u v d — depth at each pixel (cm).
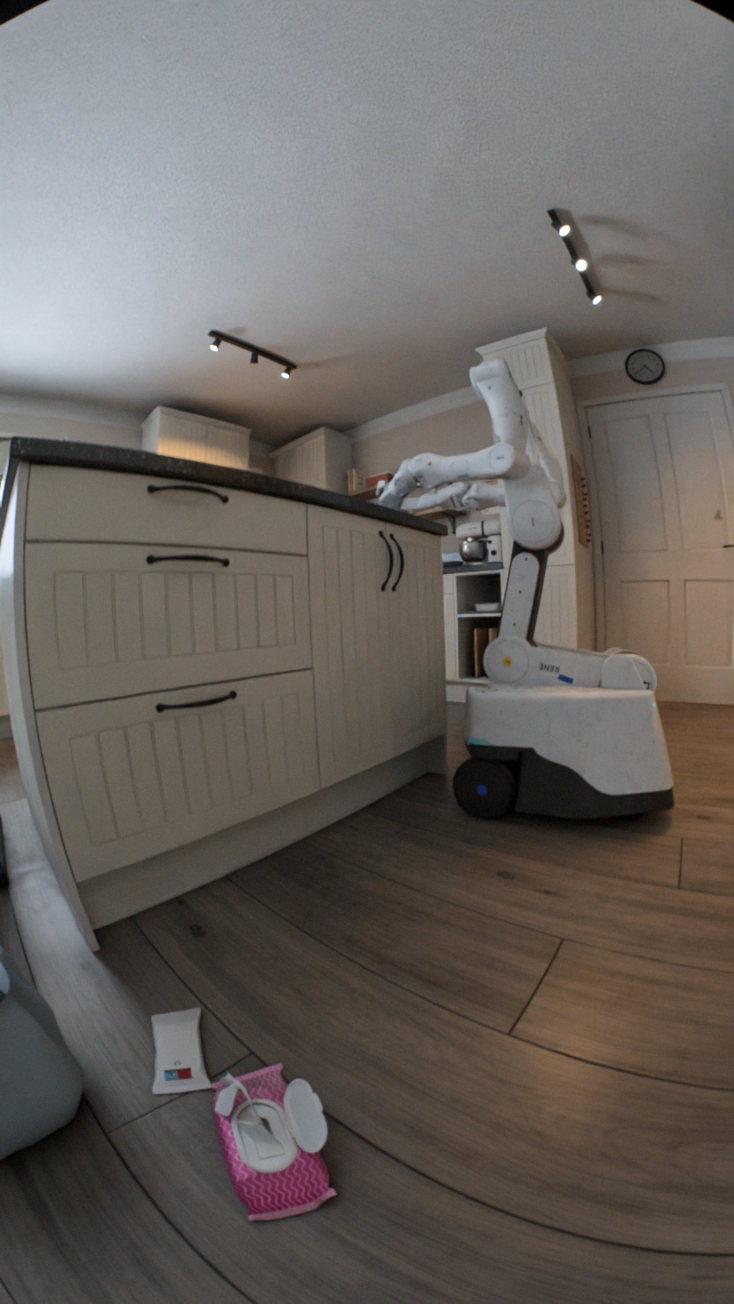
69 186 67.9
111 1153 20.8
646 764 94.3
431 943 65.9
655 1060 32.1
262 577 87.3
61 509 54.4
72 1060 28.3
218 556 78.7
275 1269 10.4
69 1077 25.2
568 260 142.7
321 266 160.8
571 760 98.7
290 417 348.1
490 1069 38.0
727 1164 12.0
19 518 49.2
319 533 99.3
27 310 134.1
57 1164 16.0
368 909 77.1
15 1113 16.7
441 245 145.1
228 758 82.5
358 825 115.1
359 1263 12.0
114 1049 37.5
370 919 73.9
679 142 45.0
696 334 174.5
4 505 63.1
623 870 79.3
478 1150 25.9
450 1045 43.1
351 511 106.8
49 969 49.7
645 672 100.8
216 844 87.6
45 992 44.2
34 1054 22.9
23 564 50.8
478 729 109.0
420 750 151.2
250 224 123.6
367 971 59.6
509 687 114.4
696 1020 35.9
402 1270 10.9
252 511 84.0
